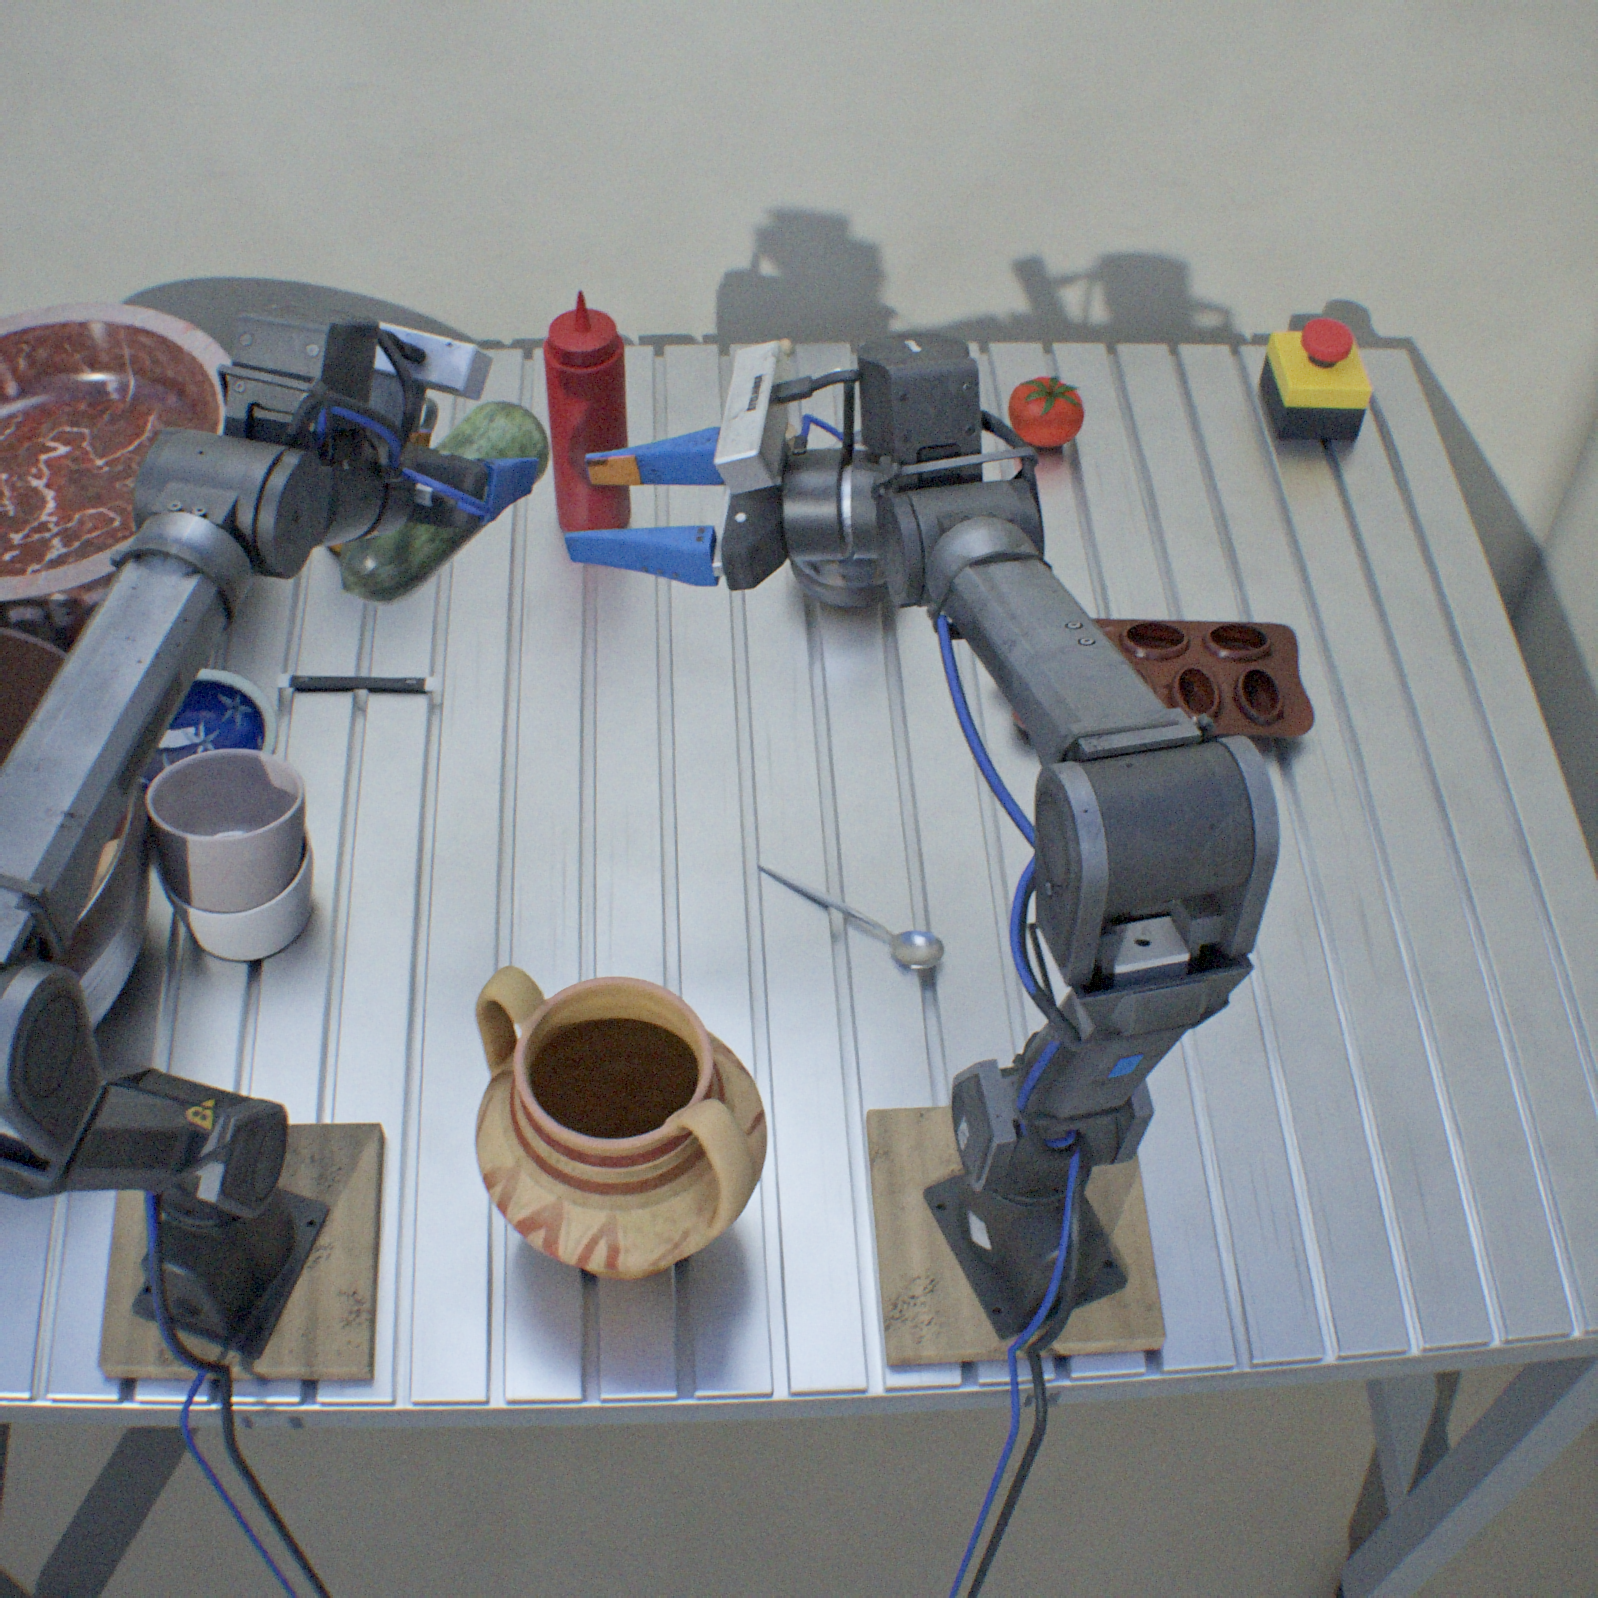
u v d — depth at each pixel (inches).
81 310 56.11
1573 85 60.20
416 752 53.28
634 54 57.52
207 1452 69.33
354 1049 47.81
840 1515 69.20
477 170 60.29
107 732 31.39
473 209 61.44
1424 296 67.04
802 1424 71.24
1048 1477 70.29
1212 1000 33.10
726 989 49.28
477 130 59.12
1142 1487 70.13
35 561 53.76
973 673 55.91
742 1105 41.94
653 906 50.65
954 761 53.79
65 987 29.43
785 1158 46.58
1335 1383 72.70
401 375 38.44
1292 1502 69.84
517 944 49.81
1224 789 30.93
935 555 39.06
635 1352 43.53
